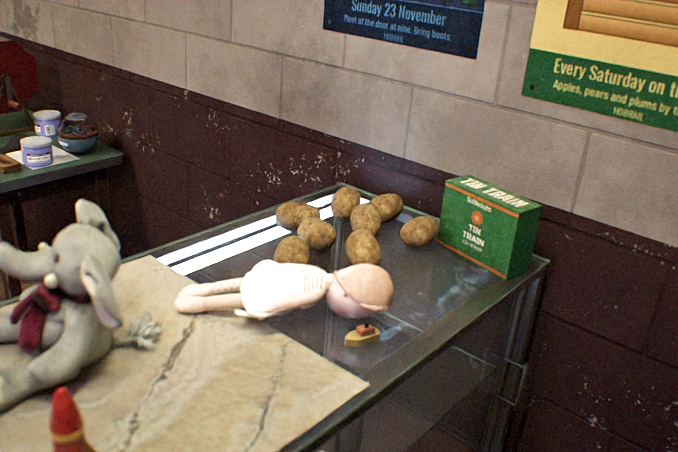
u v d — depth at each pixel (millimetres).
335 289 1007
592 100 1177
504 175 1339
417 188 1495
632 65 1115
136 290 1071
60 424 646
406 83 1436
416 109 1438
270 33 1667
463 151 1388
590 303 1289
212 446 763
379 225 1304
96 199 2286
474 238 1234
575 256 1284
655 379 1241
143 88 2110
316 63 1592
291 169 1753
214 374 887
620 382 1291
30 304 860
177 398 836
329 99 1597
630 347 1258
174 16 1905
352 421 862
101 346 877
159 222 2265
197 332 974
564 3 1162
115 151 2264
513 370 1393
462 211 1245
